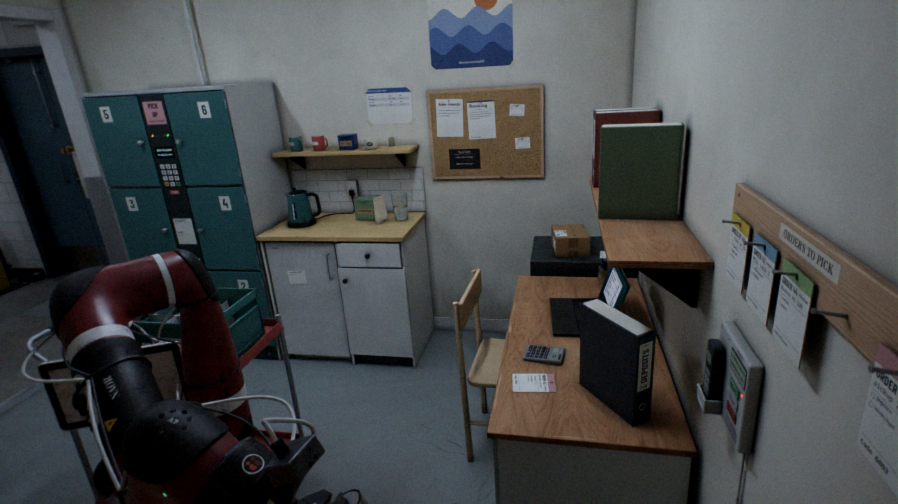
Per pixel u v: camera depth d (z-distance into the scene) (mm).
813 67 802
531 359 1870
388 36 3029
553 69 2906
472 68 2993
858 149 680
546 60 2898
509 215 3250
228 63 3289
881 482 632
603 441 1464
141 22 3315
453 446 2505
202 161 2955
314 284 3118
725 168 1222
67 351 773
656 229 1571
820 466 777
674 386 1760
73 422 1041
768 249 906
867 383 659
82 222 5007
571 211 3160
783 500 906
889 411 577
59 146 4760
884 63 629
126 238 3256
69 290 817
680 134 1553
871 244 651
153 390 748
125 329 811
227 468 532
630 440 1461
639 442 1452
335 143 3325
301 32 3126
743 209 1050
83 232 5047
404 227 3036
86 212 4956
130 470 558
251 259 3118
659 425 1513
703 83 1418
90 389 709
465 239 3367
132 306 864
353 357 3236
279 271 3138
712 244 1323
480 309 3520
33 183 4945
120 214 3202
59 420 1033
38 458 2631
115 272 863
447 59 3004
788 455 885
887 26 624
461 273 3457
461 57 2985
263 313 3239
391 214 3329
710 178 1344
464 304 2157
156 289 886
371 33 3043
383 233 2950
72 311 797
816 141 790
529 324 2138
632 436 1476
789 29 888
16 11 3104
